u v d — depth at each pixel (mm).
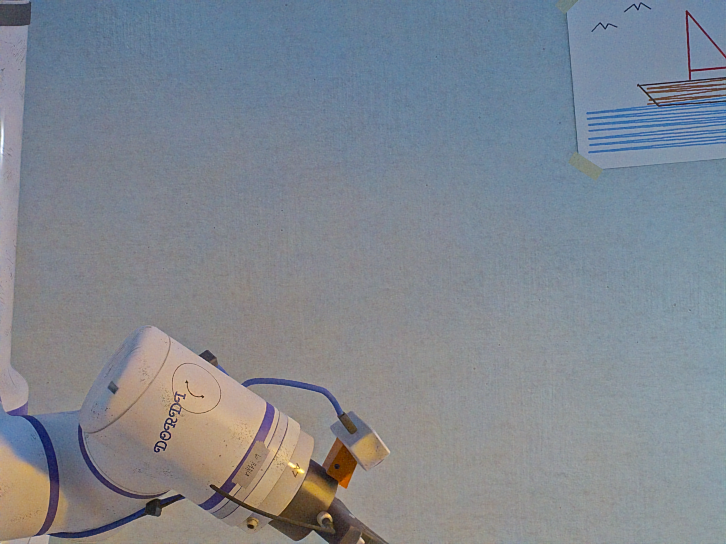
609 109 2179
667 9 2170
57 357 2234
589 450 2196
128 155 2219
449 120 2193
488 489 2206
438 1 2189
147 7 2211
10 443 1467
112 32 2215
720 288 2180
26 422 1496
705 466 2188
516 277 2195
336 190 2205
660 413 2189
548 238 2190
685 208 2179
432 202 2198
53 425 1502
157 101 2215
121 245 2224
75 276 2229
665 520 2193
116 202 2222
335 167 2204
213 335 2220
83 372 2232
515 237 2193
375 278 2205
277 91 2205
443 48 2190
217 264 2217
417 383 2207
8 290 1802
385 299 2206
